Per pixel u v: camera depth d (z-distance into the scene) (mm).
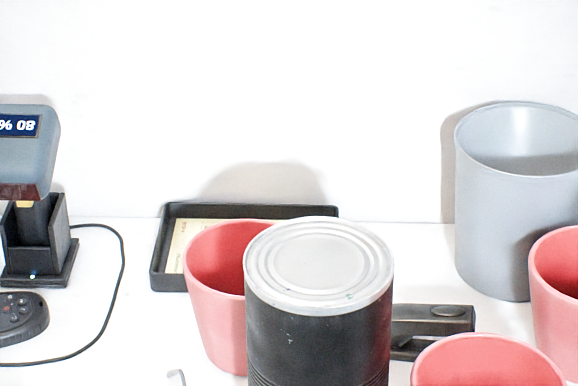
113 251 1130
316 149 1128
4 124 1016
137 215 1180
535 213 1001
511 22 1046
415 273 1099
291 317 755
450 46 1062
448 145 1119
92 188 1164
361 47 1066
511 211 1003
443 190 1147
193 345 1019
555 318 939
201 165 1143
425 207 1159
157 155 1139
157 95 1102
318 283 769
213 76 1088
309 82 1088
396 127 1110
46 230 1074
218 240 1004
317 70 1080
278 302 753
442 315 979
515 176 979
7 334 1014
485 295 1073
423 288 1081
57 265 1074
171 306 1062
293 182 1150
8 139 1007
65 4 1055
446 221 1168
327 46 1066
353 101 1097
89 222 1170
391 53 1068
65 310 1059
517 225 1010
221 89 1096
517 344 876
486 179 998
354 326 761
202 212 1163
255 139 1124
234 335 948
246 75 1086
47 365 1000
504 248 1029
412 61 1071
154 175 1152
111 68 1089
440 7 1041
